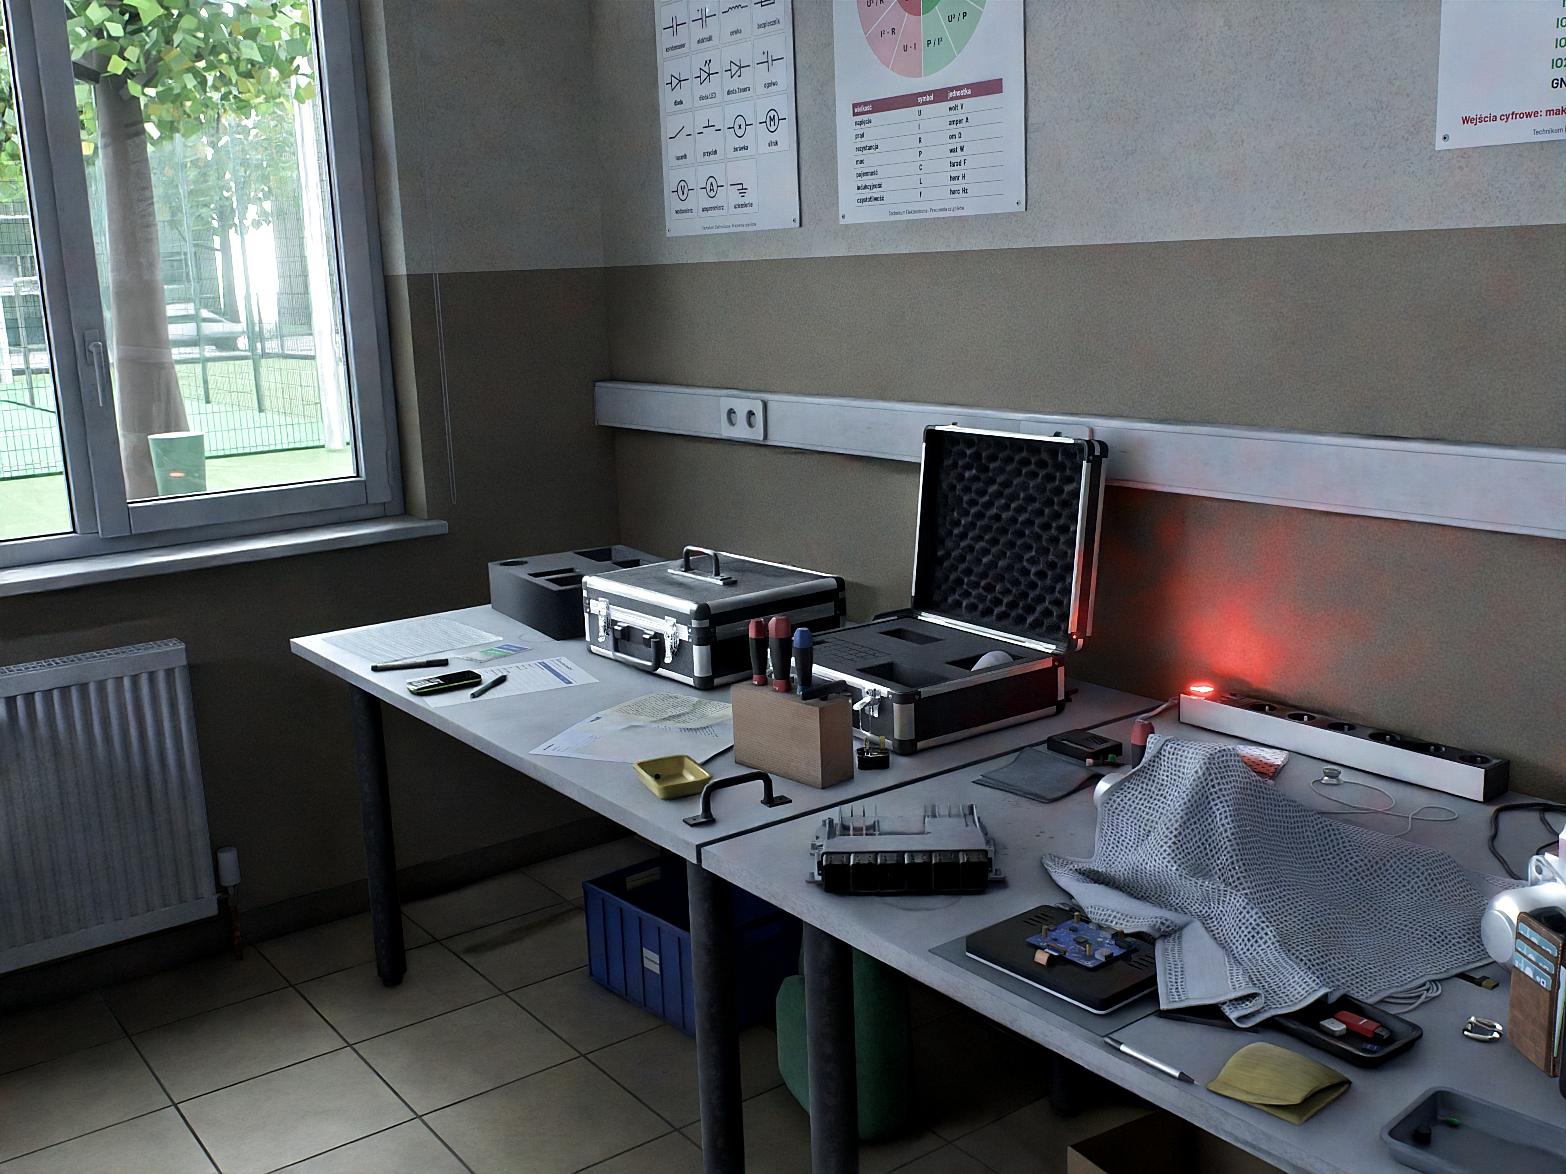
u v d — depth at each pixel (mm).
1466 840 1815
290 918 3448
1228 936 1545
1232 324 2261
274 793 3393
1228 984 1425
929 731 2219
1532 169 1871
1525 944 1314
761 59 3068
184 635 3226
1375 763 2046
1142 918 1578
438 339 3441
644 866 3219
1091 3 2381
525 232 3564
